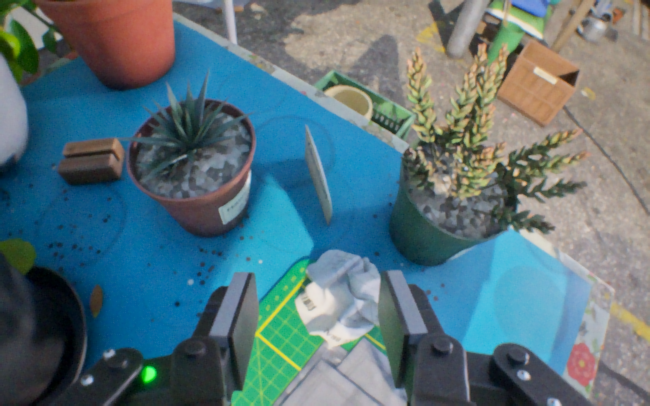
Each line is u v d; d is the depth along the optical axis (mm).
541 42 1551
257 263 265
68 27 262
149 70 339
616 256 1177
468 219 212
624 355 971
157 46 325
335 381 219
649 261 1181
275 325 239
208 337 82
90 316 228
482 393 72
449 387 66
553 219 1235
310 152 291
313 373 221
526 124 1509
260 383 217
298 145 329
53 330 185
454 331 252
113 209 275
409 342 86
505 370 69
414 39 1766
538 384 65
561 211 1261
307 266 264
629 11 2664
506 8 1376
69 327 211
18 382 152
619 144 1542
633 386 917
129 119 328
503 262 286
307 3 1861
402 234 255
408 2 2006
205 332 90
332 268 245
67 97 339
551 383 64
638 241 1228
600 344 255
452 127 181
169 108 235
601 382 921
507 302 267
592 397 895
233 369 88
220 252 266
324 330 226
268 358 226
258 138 329
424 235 227
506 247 294
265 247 273
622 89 1843
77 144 276
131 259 255
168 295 244
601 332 260
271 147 325
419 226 224
